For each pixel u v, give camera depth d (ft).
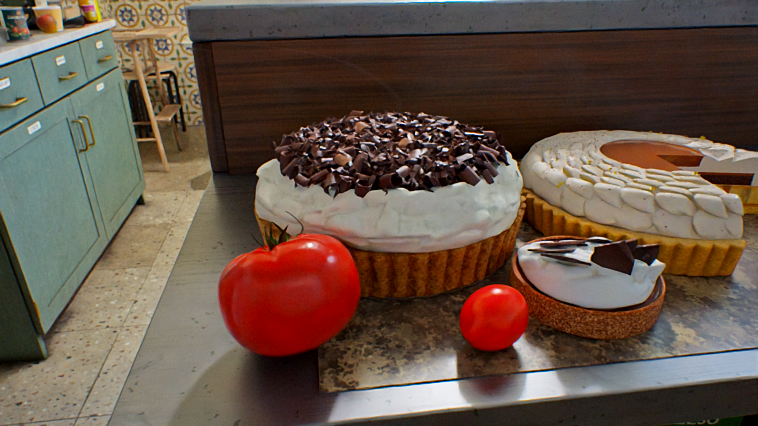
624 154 1.544
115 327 5.842
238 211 1.655
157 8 11.883
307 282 0.909
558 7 1.828
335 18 1.749
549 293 1.099
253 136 1.886
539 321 1.123
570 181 1.388
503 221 1.230
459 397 0.939
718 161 1.530
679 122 2.085
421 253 1.151
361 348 1.056
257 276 0.901
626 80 1.978
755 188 1.556
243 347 0.966
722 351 1.041
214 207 1.685
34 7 6.220
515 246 1.427
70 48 6.246
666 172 1.367
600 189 1.329
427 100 1.912
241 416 0.905
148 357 1.044
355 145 1.324
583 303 1.061
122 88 7.908
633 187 1.312
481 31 1.830
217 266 1.355
